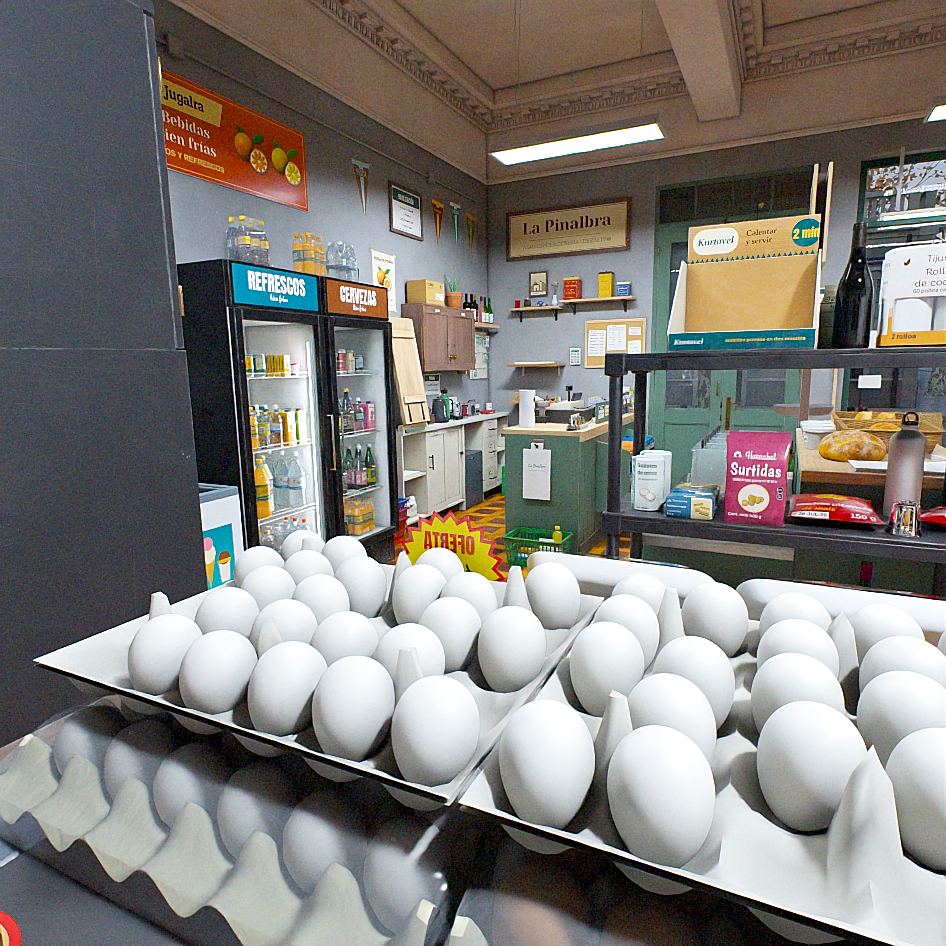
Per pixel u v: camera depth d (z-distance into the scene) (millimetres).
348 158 4679
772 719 280
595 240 6349
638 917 243
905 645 334
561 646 410
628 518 1724
